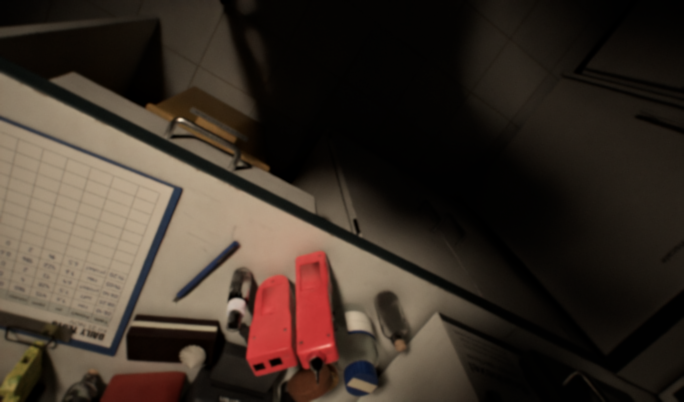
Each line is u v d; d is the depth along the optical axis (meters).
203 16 1.193
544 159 1.268
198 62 1.248
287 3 1.205
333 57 1.292
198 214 0.527
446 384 0.557
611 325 0.869
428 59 1.332
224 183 0.513
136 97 1.272
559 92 1.348
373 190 0.979
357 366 0.533
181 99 1.075
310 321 0.453
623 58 1.185
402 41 1.297
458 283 0.777
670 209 0.872
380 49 1.299
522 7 1.295
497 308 0.709
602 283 0.928
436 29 1.292
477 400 0.501
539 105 1.458
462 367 0.546
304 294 0.497
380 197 0.963
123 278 0.553
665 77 1.036
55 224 0.504
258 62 1.270
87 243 0.522
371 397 0.689
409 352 0.656
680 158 0.903
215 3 1.181
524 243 1.183
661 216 0.882
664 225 0.868
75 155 0.468
